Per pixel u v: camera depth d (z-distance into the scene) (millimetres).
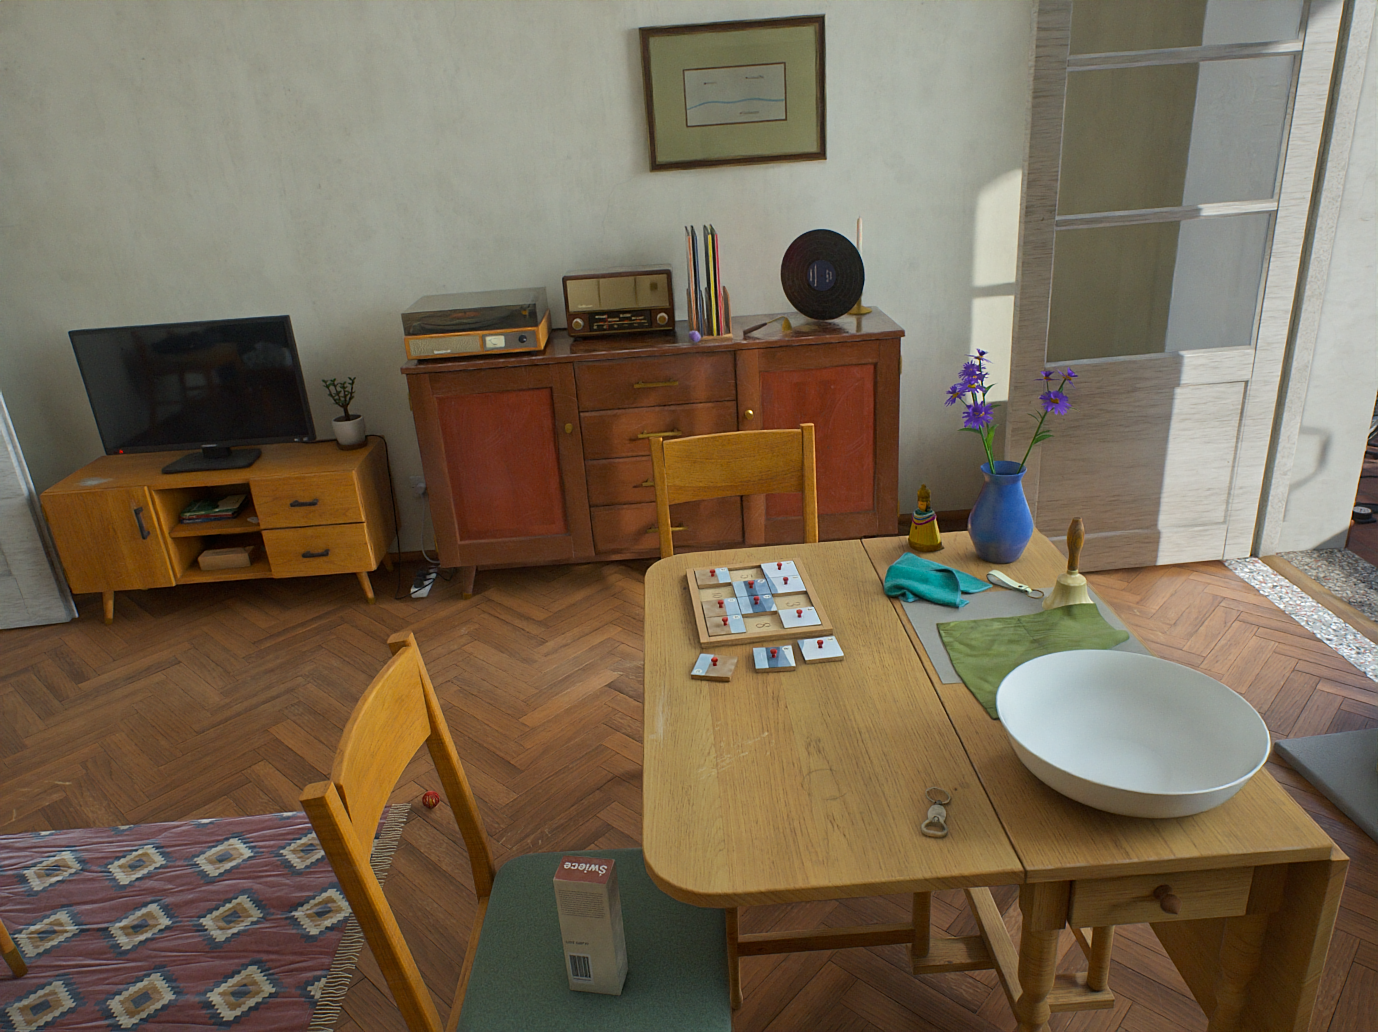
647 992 1290
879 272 3450
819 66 3170
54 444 3581
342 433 3402
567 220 3345
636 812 2333
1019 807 1155
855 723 1334
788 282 3297
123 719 2871
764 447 2186
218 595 3622
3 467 3254
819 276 3235
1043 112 2712
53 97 3145
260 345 3239
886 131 3273
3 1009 1909
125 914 2126
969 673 1422
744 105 3209
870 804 1178
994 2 3137
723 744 1311
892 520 3334
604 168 3286
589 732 2651
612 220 3351
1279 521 3285
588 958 1271
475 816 1490
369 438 3553
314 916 2082
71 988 1946
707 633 1569
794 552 1858
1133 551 3258
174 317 3423
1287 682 2648
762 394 3157
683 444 2163
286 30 3096
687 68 3160
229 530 3326
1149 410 3082
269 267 3370
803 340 3076
